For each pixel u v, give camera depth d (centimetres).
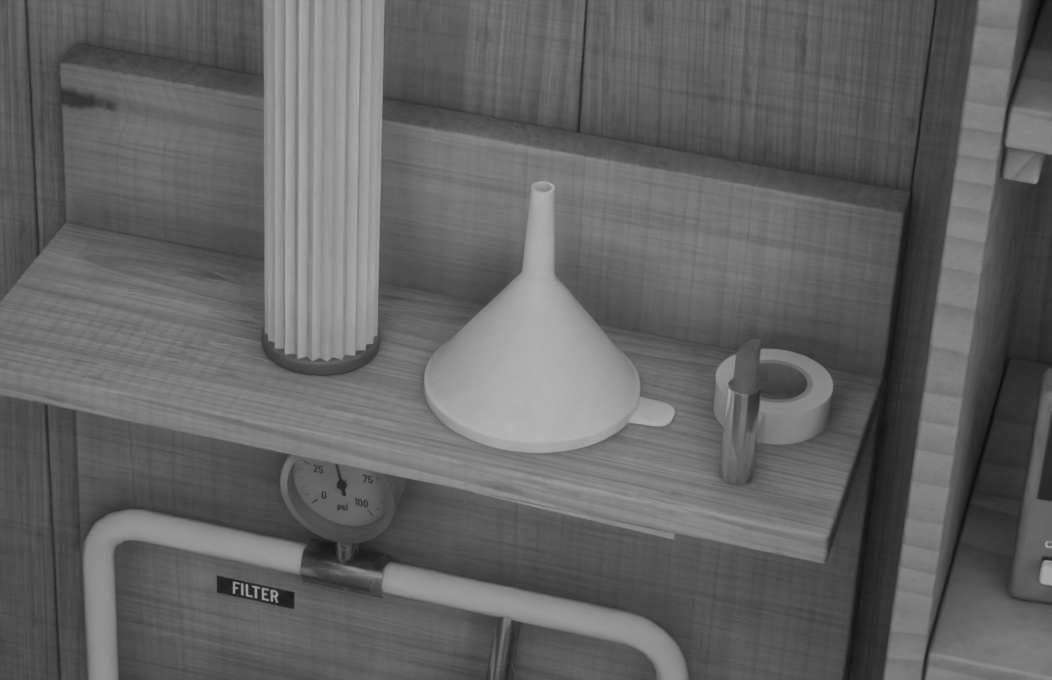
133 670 188.6
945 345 131.4
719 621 173.9
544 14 159.6
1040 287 159.9
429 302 166.4
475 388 155.4
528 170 161.6
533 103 162.6
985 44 123.4
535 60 161.2
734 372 150.3
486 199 163.3
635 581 174.0
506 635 174.4
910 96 156.2
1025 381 160.3
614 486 152.6
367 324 160.2
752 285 161.5
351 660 183.2
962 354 131.4
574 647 177.8
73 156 169.3
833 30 155.4
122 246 169.8
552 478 152.9
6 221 176.6
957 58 154.3
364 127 153.0
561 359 154.9
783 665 174.2
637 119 161.4
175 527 177.9
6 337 161.4
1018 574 143.2
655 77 159.7
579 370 155.3
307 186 154.0
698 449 155.7
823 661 173.3
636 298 163.9
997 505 150.7
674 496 152.1
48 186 174.4
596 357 156.3
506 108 163.2
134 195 169.6
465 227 164.6
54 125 172.1
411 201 164.7
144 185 169.0
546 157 160.8
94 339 161.7
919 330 163.3
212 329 163.0
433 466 154.3
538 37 160.4
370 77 151.5
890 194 158.4
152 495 180.7
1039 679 139.6
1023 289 160.3
